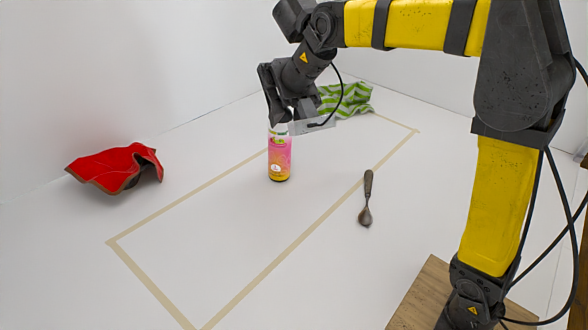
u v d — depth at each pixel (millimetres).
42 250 591
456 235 668
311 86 605
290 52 1172
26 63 600
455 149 912
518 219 374
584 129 878
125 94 770
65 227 633
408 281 579
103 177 641
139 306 520
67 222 643
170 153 832
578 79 838
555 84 289
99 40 676
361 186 771
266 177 778
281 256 606
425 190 771
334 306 536
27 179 688
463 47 324
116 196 705
